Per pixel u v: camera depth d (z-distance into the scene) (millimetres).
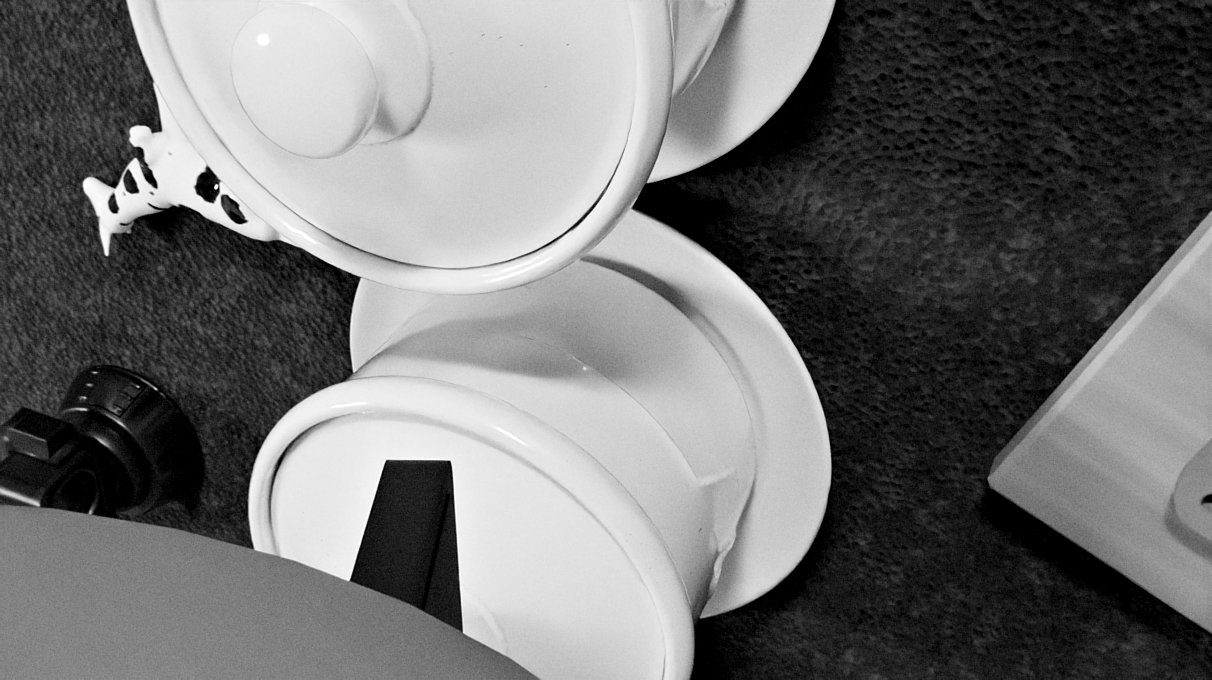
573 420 285
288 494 308
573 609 287
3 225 413
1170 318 285
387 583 87
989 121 290
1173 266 282
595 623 288
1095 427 303
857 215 312
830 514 356
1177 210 285
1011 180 295
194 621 62
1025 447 313
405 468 98
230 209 355
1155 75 273
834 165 307
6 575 62
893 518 350
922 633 365
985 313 313
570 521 280
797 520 342
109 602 62
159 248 393
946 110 292
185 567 66
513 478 280
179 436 422
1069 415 304
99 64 368
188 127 263
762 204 317
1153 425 298
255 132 254
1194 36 267
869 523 353
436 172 241
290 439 296
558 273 321
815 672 385
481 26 223
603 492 275
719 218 321
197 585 65
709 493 307
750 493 348
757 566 354
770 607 379
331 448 295
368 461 290
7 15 371
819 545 363
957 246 307
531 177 240
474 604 287
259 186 268
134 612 61
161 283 400
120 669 58
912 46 288
